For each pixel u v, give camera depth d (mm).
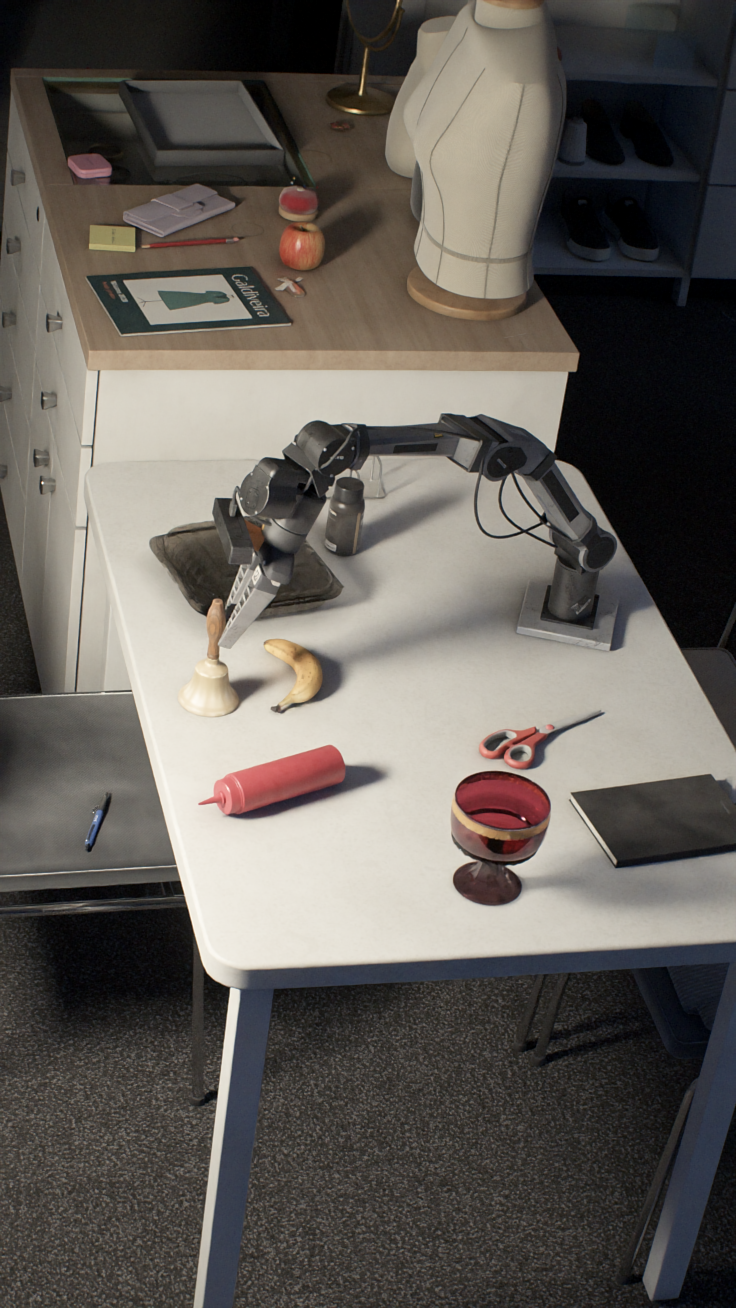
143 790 3832
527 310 4288
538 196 4100
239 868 3245
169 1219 3743
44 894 4326
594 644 3747
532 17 3994
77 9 7835
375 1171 3873
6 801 3772
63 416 4301
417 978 3157
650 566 5423
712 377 6192
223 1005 4147
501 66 3931
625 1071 4117
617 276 6476
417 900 3231
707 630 5240
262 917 3170
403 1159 3900
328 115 4912
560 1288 3710
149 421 4103
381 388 4155
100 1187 3781
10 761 3864
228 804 3309
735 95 6168
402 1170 3881
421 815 3377
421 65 4611
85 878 3671
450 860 3305
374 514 3998
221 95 4923
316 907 3198
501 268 4158
